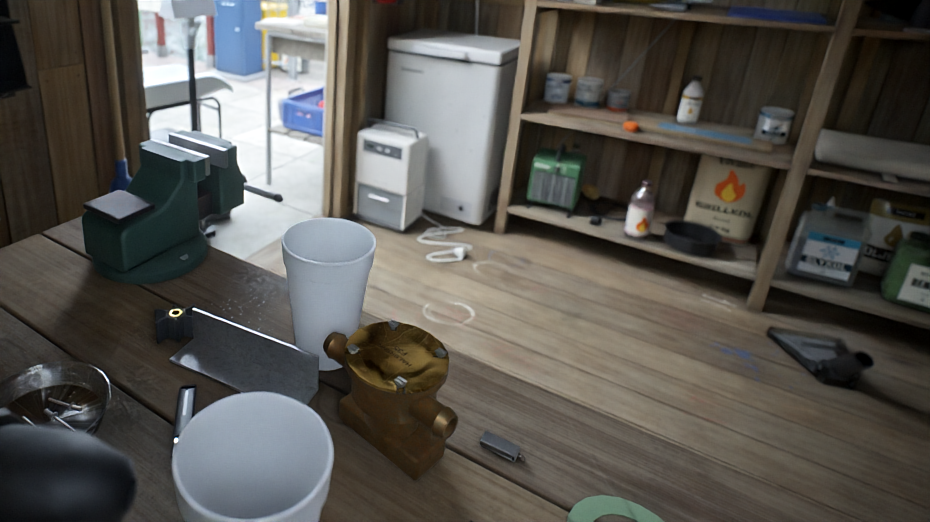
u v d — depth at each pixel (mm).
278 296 716
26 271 752
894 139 2215
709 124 2461
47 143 1542
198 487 368
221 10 5273
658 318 2163
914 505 1465
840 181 2339
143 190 779
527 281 2373
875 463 1581
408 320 2114
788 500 472
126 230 706
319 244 623
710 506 465
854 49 2213
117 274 731
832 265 2120
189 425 358
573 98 2836
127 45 1618
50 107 1526
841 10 1864
